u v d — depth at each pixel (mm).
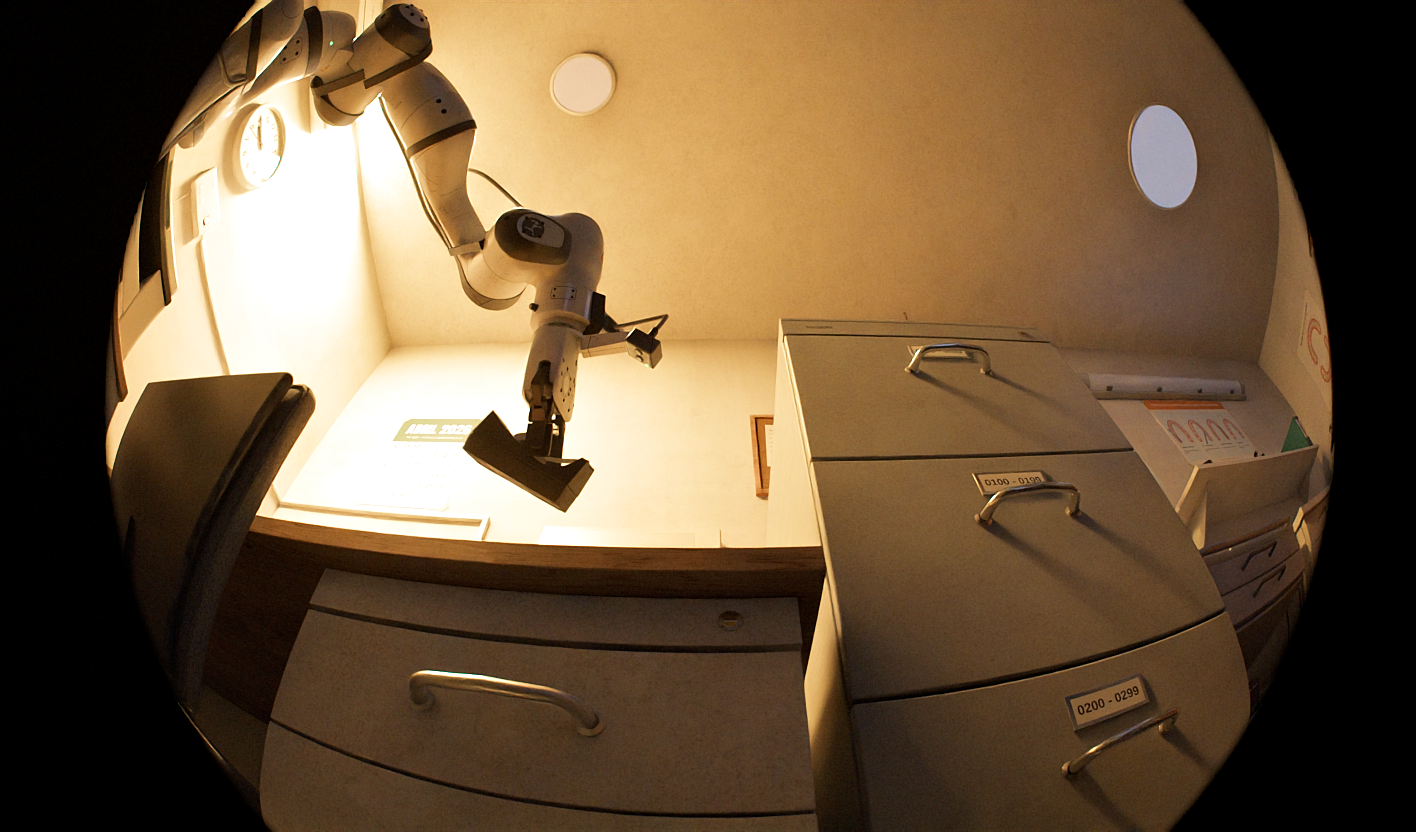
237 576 486
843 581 535
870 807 350
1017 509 606
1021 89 1728
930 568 544
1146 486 623
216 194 997
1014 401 784
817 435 721
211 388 489
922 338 933
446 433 1783
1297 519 714
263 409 464
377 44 598
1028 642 461
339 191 1733
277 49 365
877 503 622
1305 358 1729
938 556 556
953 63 1701
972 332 957
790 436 847
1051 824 303
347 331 1904
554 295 784
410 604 436
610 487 1597
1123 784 310
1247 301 2110
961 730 397
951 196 1974
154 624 234
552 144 1871
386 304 2168
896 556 559
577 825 297
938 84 1750
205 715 691
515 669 396
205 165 919
